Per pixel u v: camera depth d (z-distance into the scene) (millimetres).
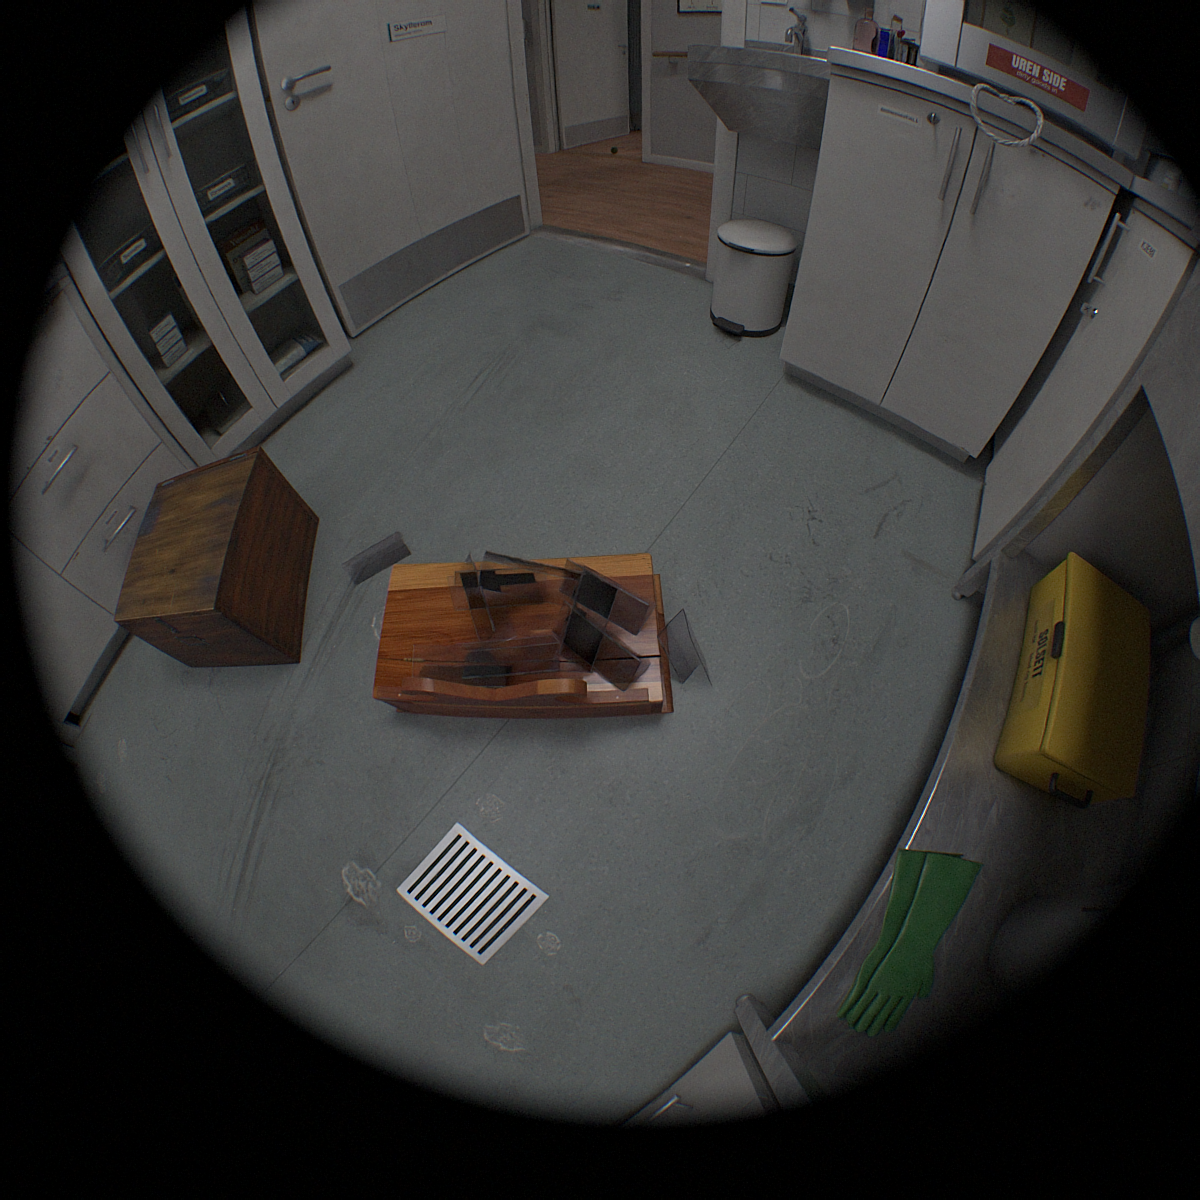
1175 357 243
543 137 3080
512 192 1680
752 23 775
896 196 687
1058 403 613
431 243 1511
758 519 970
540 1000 406
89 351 418
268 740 642
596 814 630
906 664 763
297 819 555
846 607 843
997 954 255
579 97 2957
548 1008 396
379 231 1291
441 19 864
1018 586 635
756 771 668
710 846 593
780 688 755
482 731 709
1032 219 525
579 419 1150
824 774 655
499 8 978
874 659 775
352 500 1006
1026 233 553
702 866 572
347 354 1315
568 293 1542
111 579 613
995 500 803
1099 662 414
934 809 441
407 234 1397
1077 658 426
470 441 1112
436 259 1575
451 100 1160
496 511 986
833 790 636
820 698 739
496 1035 345
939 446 1090
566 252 1769
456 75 1094
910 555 907
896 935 334
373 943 430
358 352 1394
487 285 1615
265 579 703
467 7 890
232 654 672
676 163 2733
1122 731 341
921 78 458
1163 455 378
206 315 765
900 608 835
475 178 1486
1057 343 715
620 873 567
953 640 783
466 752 684
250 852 481
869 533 943
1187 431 215
